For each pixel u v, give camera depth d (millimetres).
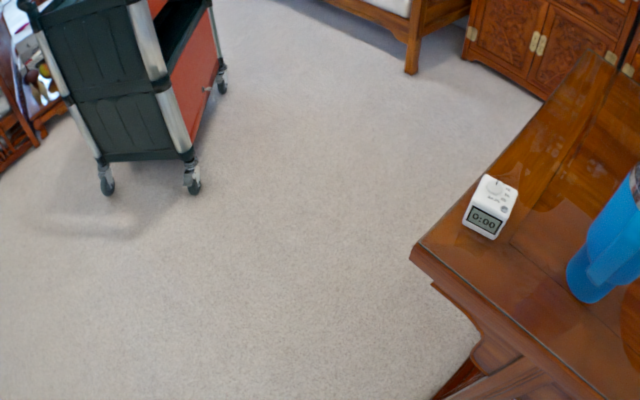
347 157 1706
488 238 509
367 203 1560
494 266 483
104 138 1388
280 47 2254
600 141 628
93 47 1042
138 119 1321
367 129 1808
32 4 851
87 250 1431
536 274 472
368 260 1411
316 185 1617
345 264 1404
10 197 1613
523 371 516
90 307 1278
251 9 2608
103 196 1603
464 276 477
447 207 1543
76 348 1170
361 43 2267
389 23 1935
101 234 1480
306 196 1585
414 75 2067
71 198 1599
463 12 2043
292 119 1856
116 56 1086
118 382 1111
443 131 1801
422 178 1632
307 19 2471
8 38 2205
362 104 1915
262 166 1683
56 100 1813
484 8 1829
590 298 417
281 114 1880
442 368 1162
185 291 1338
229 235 1480
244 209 1551
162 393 1104
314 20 2459
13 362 1084
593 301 421
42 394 1029
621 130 652
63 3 999
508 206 462
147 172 1680
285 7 2601
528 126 644
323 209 1547
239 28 2432
